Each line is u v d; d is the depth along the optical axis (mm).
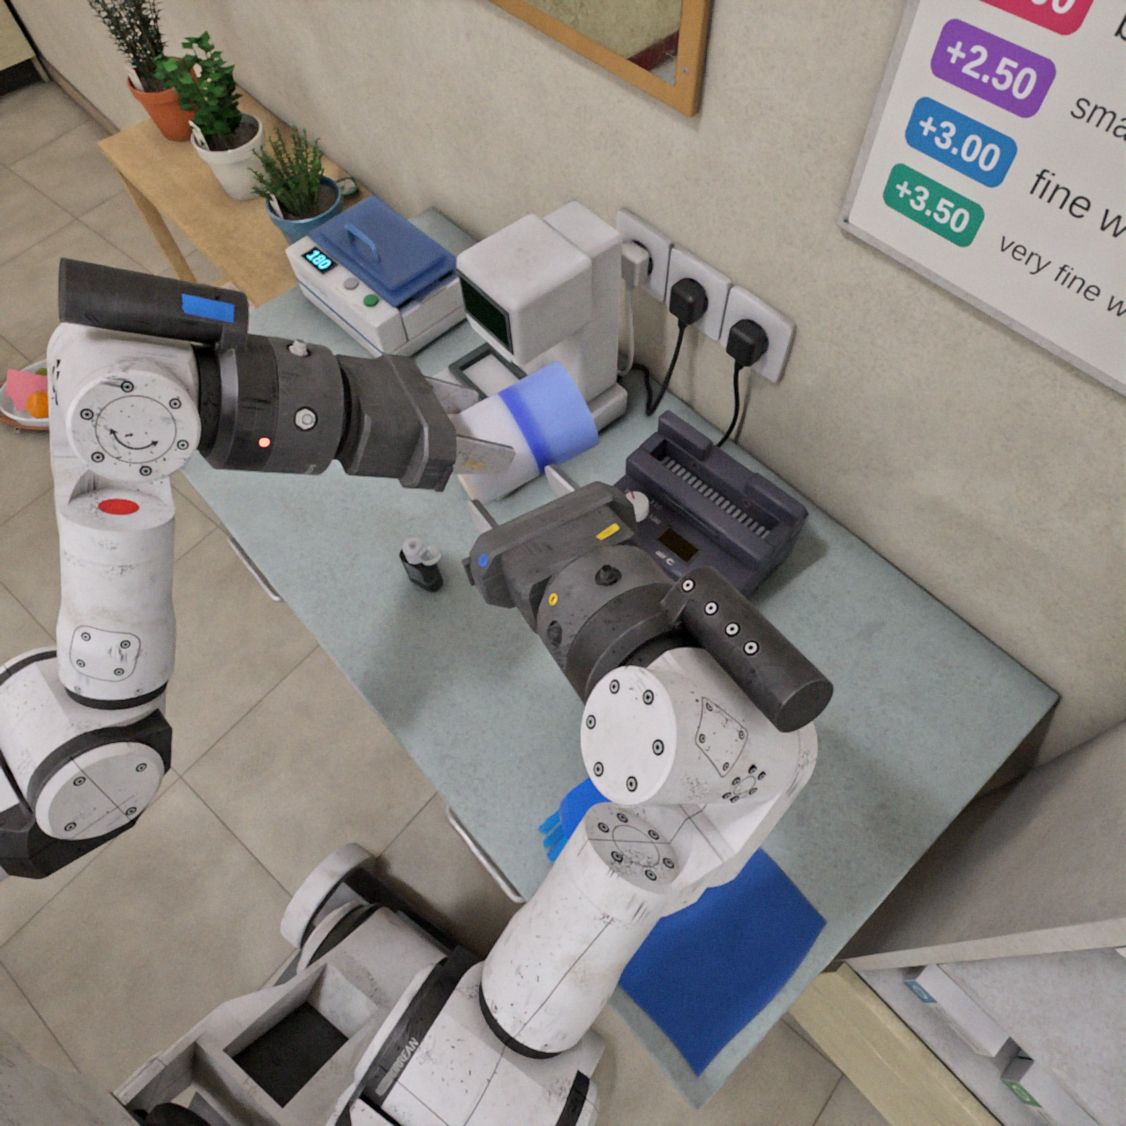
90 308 422
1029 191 534
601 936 421
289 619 1867
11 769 526
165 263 2491
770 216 734
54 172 2744
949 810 773
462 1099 433
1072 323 567
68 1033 1471
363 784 1671
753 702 384
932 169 577
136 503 509
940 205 589
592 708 395
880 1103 1226
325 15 1141
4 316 2406
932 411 728
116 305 427
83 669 514
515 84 904
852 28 569
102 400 406
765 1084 1386
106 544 477
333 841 1617
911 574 896
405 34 1013
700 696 376
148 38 1329
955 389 693
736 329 823
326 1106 759
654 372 1050
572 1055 470
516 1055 452
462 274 791
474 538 947
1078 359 580
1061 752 885
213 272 2461
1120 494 632
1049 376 617
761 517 845
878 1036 978
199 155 1324
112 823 536
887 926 907
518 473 621
